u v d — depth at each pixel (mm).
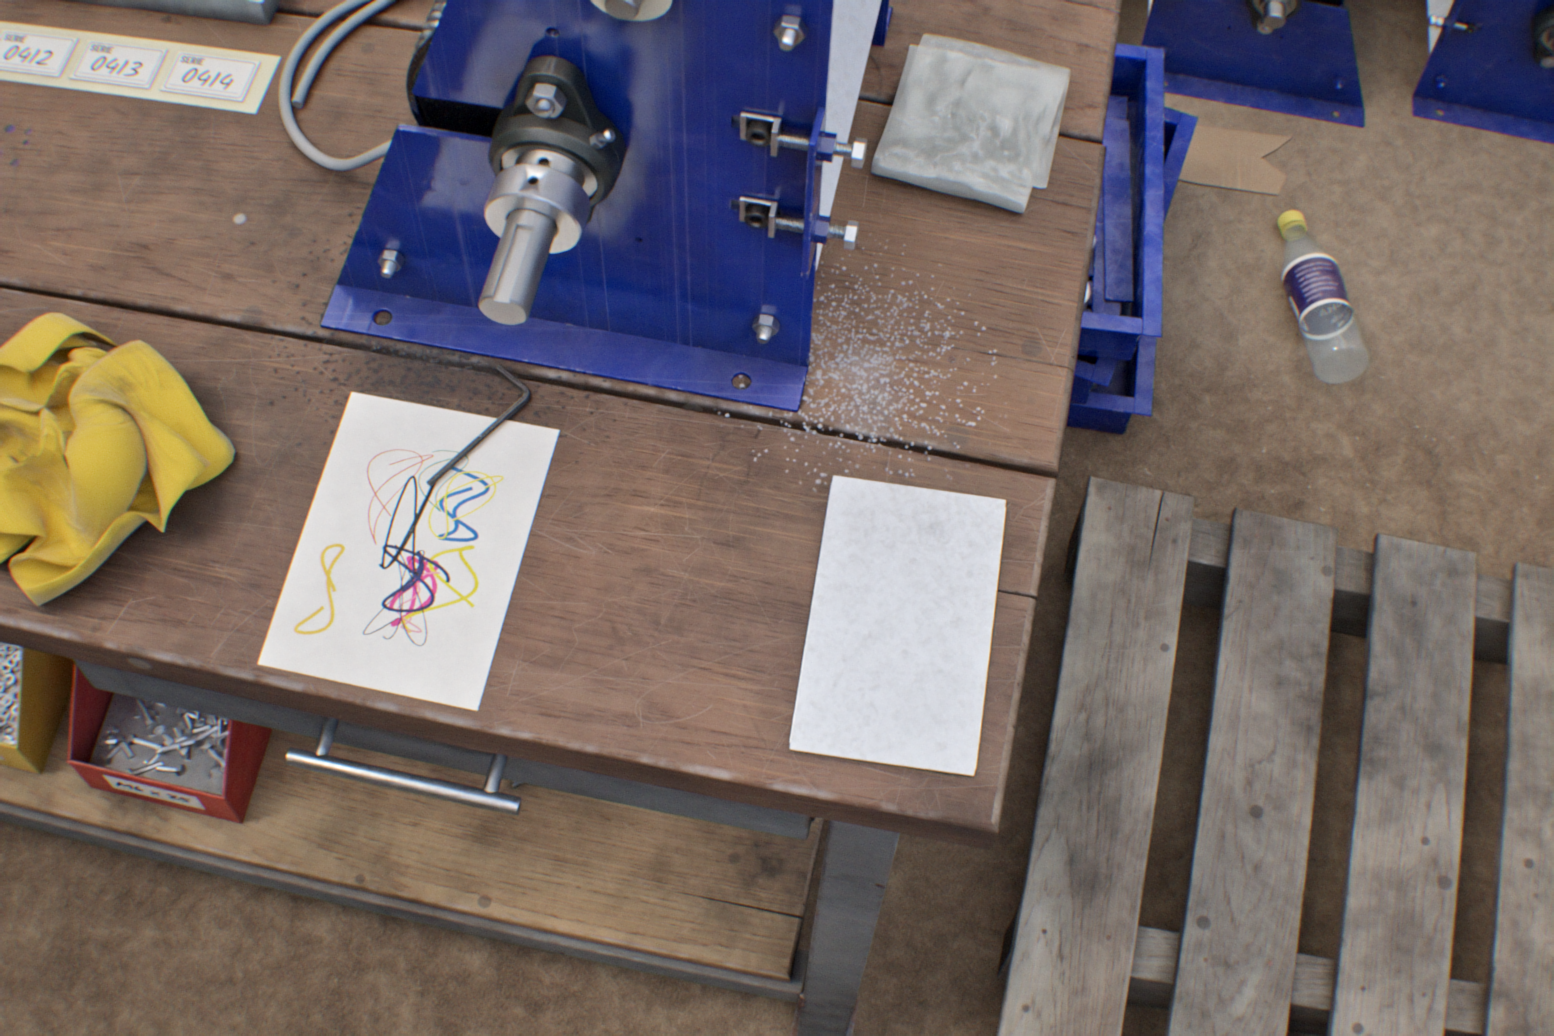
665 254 1067
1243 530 1928
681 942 1649
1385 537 1928
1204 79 2338
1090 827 1786
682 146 977
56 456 1054
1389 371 2158
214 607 1070
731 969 1649
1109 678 1853
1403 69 2364
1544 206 2274
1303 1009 1743
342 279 1157
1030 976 1722
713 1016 1820
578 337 1149
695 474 1114
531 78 929
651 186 1013
